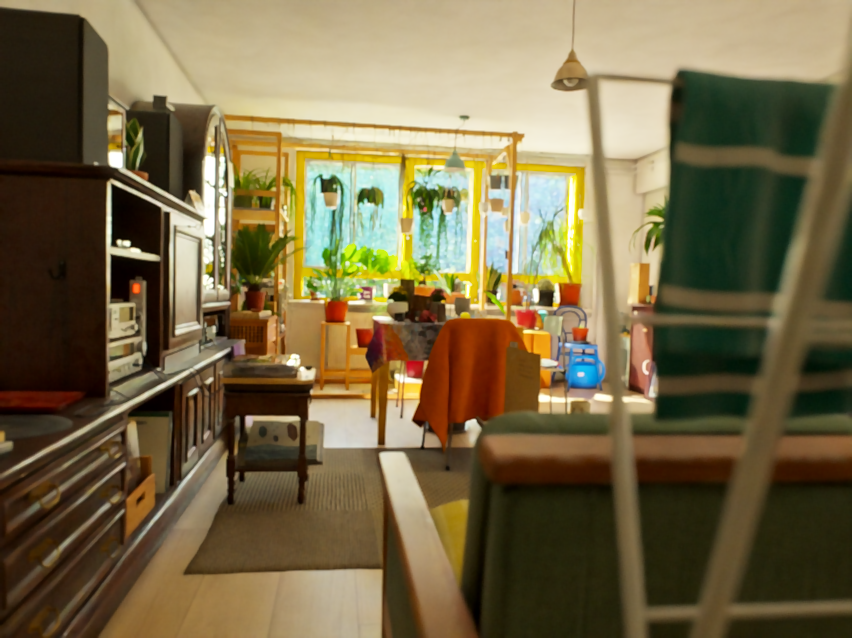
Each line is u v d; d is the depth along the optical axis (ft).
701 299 1.764
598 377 21.361
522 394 8.704
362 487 10.016
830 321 1.673
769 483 2.202
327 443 12.889
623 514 1.483
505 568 2.152
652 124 18.508
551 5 11.129
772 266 1.823
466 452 12.422
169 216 8.592
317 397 18.098
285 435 9.729
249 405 8.965
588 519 2.127
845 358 1.838
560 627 2.200
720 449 2.188
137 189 7.245
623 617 2.219
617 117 17.901
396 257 22.686
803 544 2.240
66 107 6.379
